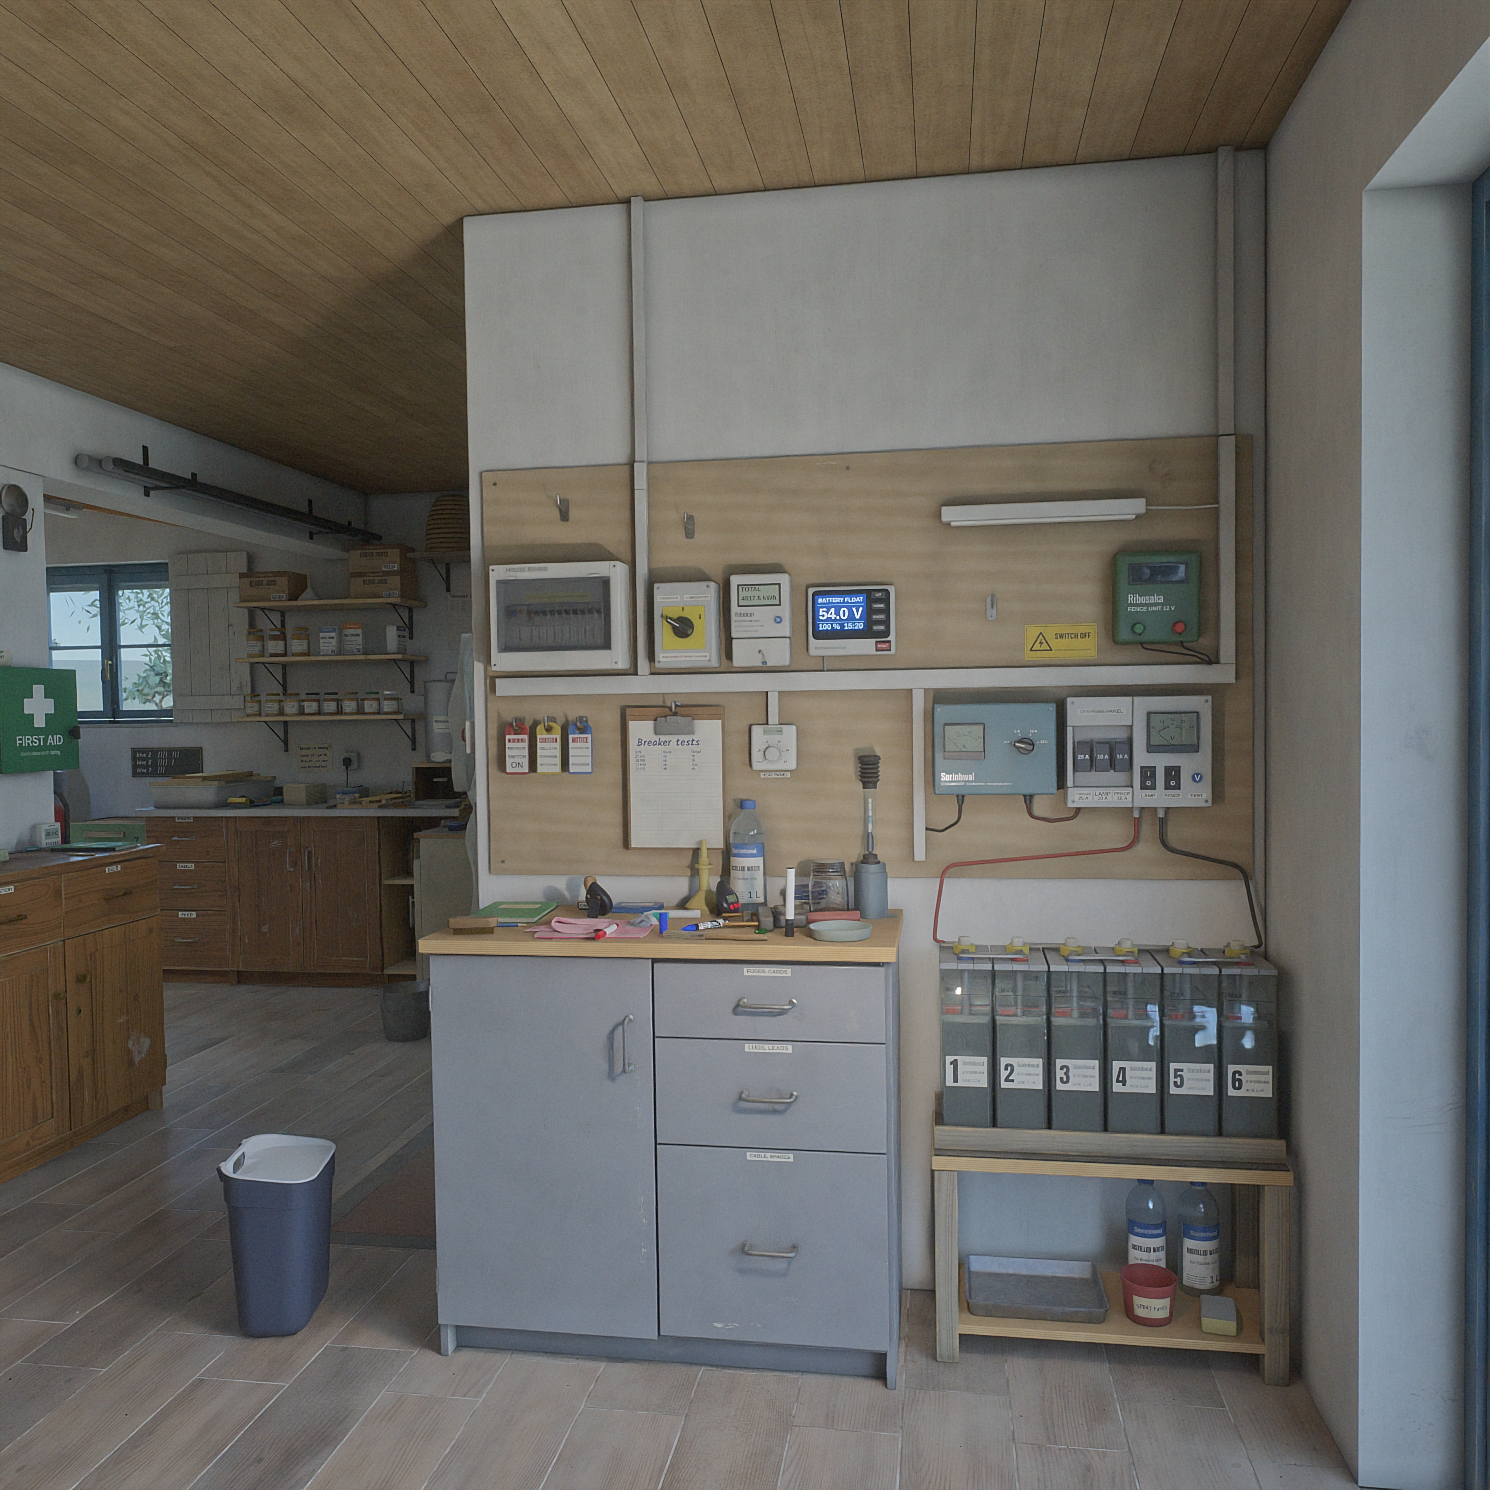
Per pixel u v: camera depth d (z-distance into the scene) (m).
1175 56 2.216
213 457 5.168
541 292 2.851
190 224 2.906
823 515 2.752
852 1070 2.365
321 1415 2.337
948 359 2.706
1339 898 2.153
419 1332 2.644
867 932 2.395
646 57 2.192
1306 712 2.338
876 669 2.746
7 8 2.011
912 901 2.764
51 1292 2.854
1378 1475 2.075
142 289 3.343
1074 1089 2.468
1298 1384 2.392
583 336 2.839
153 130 2.437
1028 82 2.301
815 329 2.751
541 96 2.326
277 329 3.709
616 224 2.816
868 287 2.729
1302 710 2.364
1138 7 2.058
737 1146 2.409
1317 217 2.243
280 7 2.020
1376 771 2.034
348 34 2.103
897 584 2.731
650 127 2.456
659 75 2.255
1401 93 1.832
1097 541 2.658
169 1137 3.892
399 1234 3.143
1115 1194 2.715
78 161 2.568
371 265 3.190
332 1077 4.508
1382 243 2.002
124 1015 3.954
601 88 2.299
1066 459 2.662
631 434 2.829
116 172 2.623
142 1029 4.042
